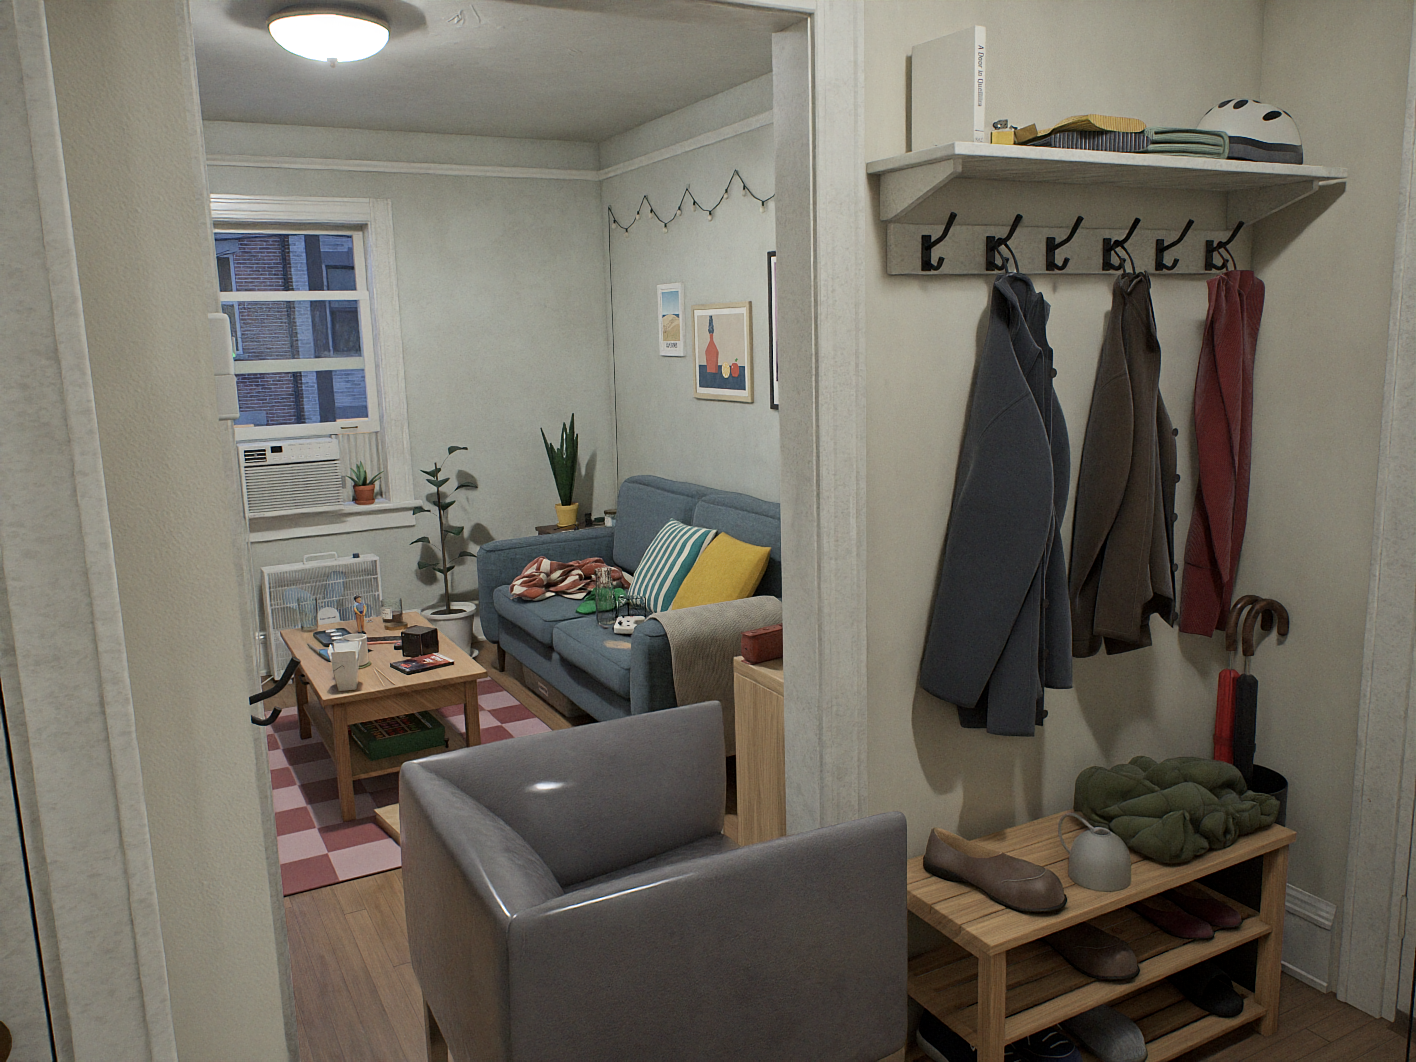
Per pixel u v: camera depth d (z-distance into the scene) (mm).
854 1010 1832
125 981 954
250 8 3165
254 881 1010
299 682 4259
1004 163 1908
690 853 2238
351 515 5242
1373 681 2353
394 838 3411
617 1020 1618
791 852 1735
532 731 4314
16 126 832
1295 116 2384
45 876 928
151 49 880
